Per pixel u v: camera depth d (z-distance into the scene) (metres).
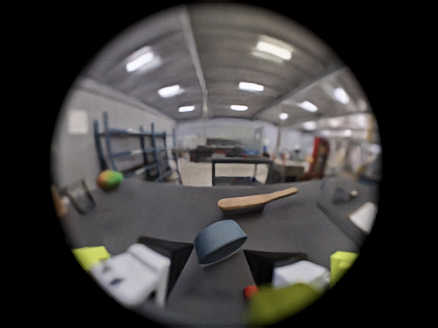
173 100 4.140
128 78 1.299
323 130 4.834
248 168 3.326
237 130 4.110
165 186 0.278
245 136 4.196
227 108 6.138
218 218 0.157
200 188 0.279
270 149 9.275
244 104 5.275
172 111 6.169
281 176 1.444
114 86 1.265
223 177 1.961
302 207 0.147
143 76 1.654
